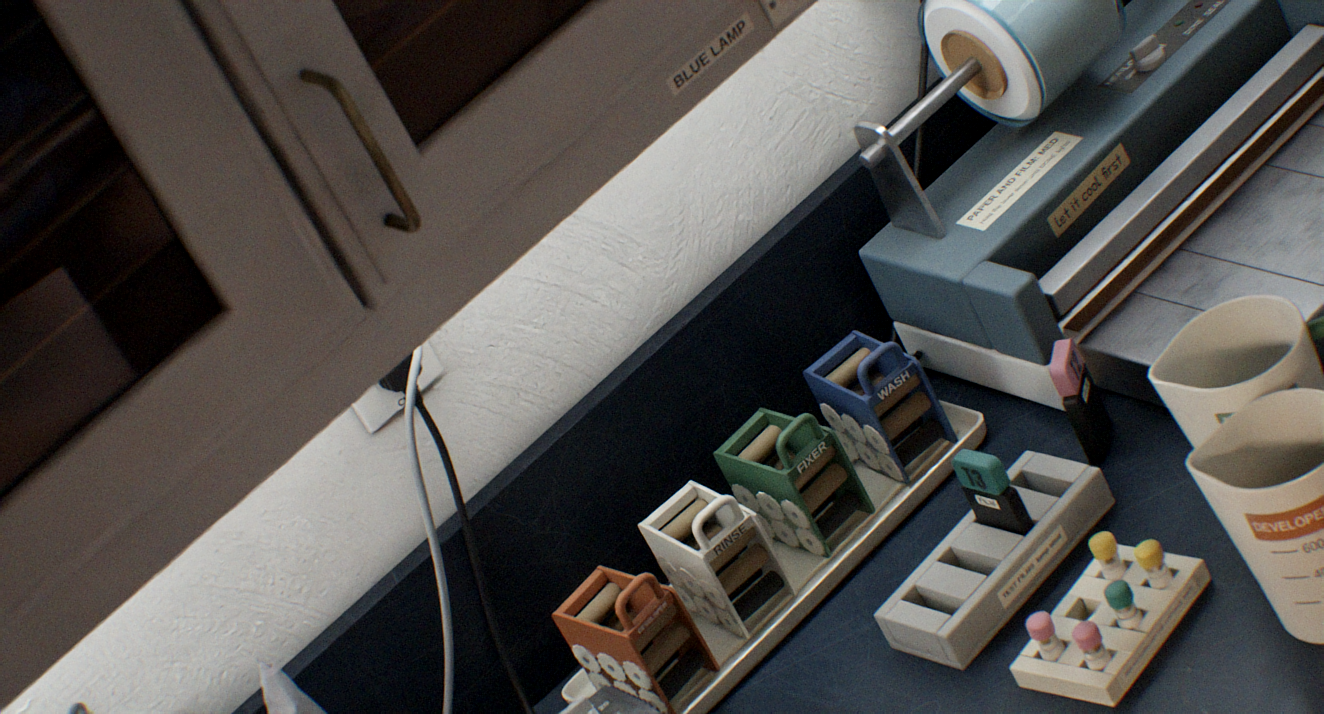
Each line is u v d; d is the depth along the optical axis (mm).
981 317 2394
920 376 2393
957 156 2541
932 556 2293
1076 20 2424
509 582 2372
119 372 1939
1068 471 2302
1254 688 2100
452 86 2043
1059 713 2161
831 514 2387
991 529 2289
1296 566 2063
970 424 2438
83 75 1769
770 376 2476
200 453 1860
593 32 1954
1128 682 2149
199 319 1948
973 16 2413
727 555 2328
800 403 2498
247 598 2268
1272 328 2195
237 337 1854
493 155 1930
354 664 2308
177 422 1842
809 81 2466
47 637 1844
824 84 2475
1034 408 2432
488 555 2357
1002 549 2266
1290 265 2347
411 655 2335
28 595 1812
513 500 2360
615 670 2321
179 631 2241
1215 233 2416
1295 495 2027
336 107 1862
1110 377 2380
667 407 2425
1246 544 2081
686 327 2420
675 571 2371
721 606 2340
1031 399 2421
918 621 2245
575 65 1952
